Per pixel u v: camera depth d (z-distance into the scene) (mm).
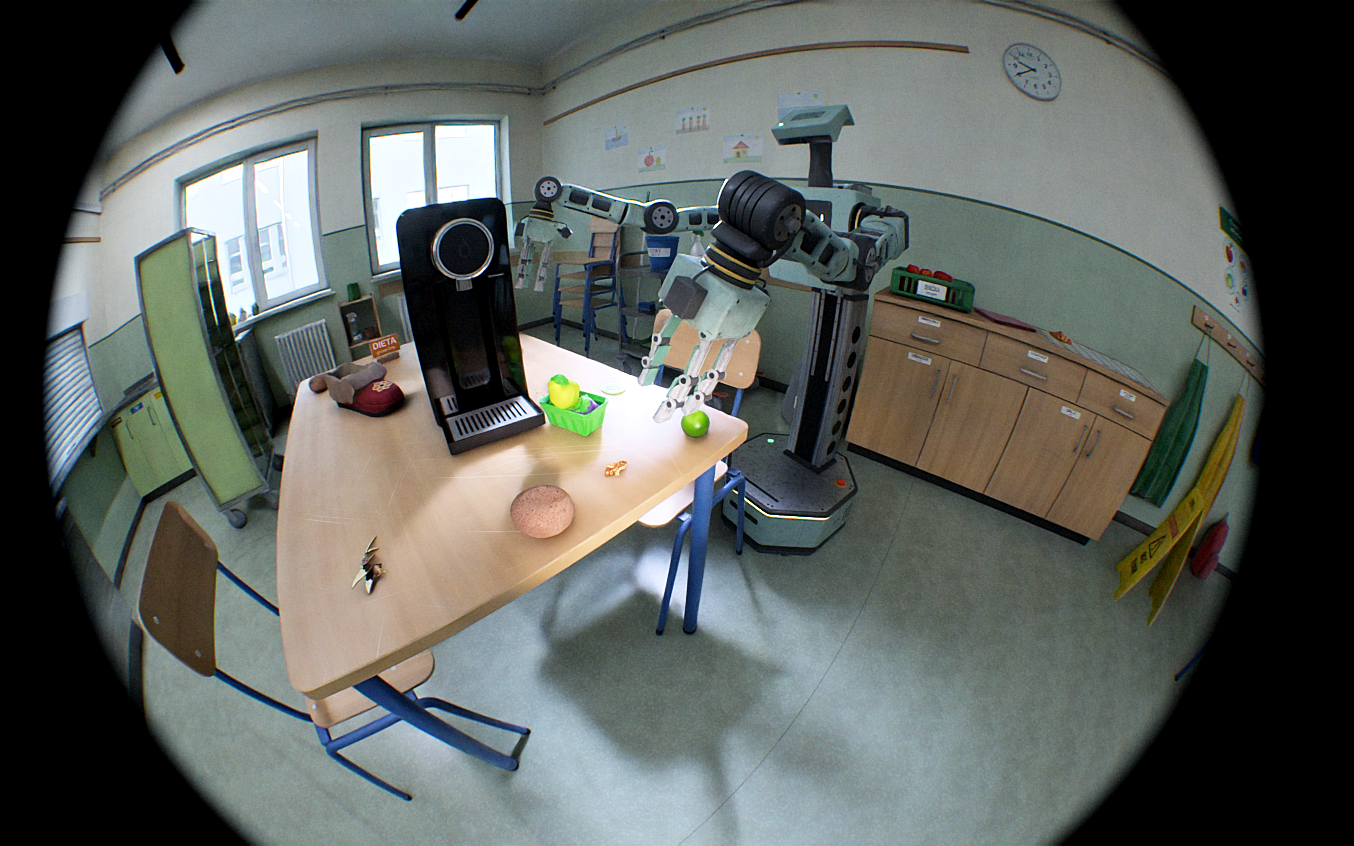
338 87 1582
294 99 1308
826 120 679
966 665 688
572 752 637
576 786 546
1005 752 346
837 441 1294
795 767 567
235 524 1034
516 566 386
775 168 1913
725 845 385
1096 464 804
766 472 1309
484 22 1765
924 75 1069
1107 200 628
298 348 2146
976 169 1138
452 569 372
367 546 380
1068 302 1008
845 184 893
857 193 737
